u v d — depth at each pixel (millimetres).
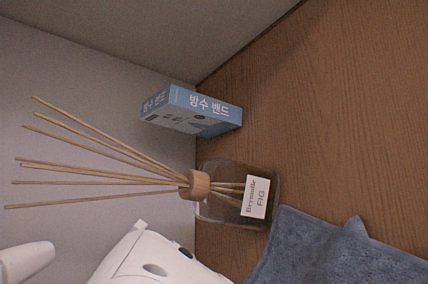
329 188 358
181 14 475
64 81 495
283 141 424
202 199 385
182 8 466
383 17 354
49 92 479
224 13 474
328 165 365
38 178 436
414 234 285
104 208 467
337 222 342
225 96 541
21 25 488
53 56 499
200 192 379
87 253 438
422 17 322
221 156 515
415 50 320
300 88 421
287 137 420
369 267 282
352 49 375
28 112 455
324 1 423
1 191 410
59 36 512
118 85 540
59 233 428
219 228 481
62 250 424
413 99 311
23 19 483
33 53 484
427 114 299
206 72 588
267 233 410
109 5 462
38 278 401
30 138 446
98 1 456
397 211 300
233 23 490
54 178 446
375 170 324
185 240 515
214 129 511
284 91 442
